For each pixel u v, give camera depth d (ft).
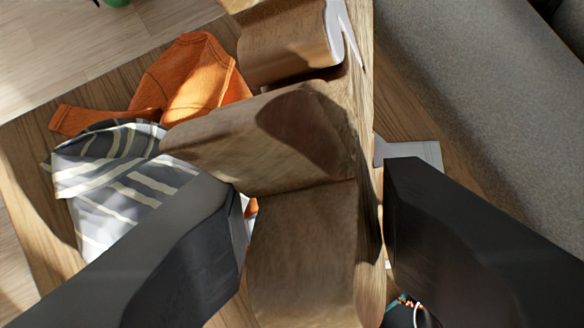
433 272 0.307
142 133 1.721
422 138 1.786
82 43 4.839
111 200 1.644
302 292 0.333
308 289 0.331
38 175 1.776
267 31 0.420
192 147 0.286
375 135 1.745
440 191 0.318
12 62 4.788
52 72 4.740
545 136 1.638
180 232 0.297
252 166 0.328
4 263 4.143
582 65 1.746
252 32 0.436
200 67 1.808
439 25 1.795
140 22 4.903
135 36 4.851
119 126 1.685
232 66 1.826
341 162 0.356
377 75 1.875
